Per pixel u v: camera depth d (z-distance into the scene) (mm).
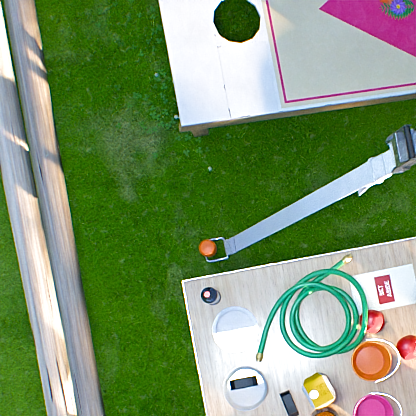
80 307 3229
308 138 3610
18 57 3246
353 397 2818
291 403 2812
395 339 2824
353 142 3610
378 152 3608
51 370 2799
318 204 2803
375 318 2761
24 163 2835
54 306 2834
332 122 3613
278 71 3418
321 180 3605
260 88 3403
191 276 3591
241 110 3387
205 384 2818
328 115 3614
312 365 2821
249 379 2811
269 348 2822
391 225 3599
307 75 3434
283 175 3605
